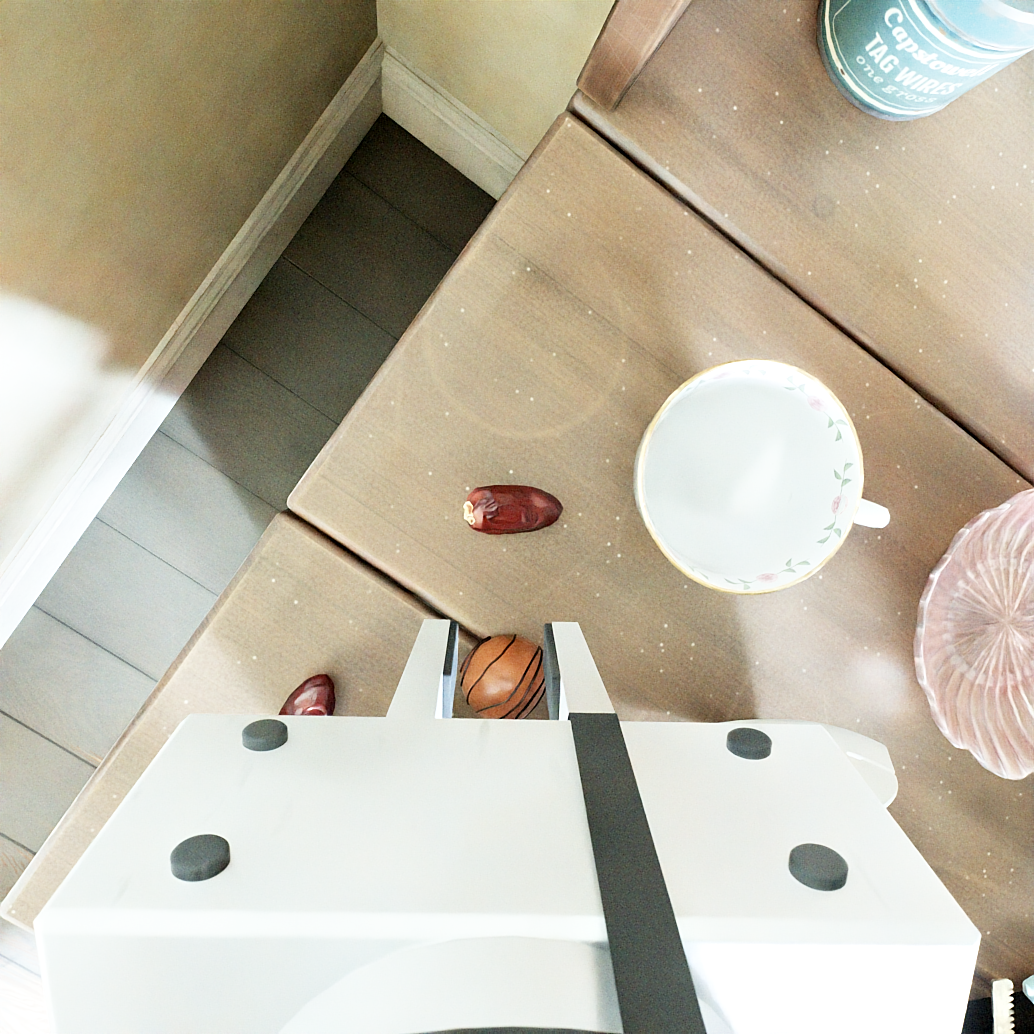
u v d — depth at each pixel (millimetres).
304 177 957
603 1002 75
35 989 1093
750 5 359
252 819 97
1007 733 402
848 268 374
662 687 377
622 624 373
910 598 390
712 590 377
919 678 394
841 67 356
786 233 369
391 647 360
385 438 353
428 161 1081
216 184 779
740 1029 85
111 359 820
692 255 364
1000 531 394
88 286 677
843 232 372
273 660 353
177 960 82
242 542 1086
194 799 100
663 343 366
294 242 1066
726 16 358
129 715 1083
